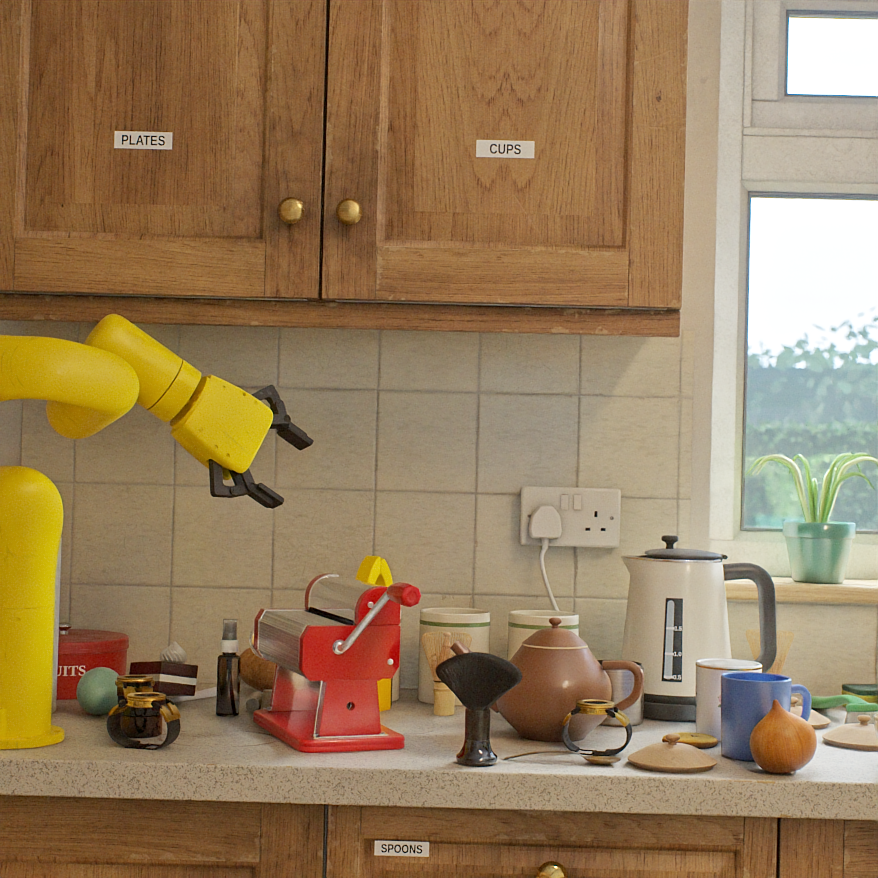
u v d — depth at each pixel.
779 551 2.461
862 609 2.316
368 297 2.021
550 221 2.023
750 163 2.475
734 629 2.317
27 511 1.760
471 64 2.027
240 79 2.031
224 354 2.334
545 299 2.018
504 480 2.325
